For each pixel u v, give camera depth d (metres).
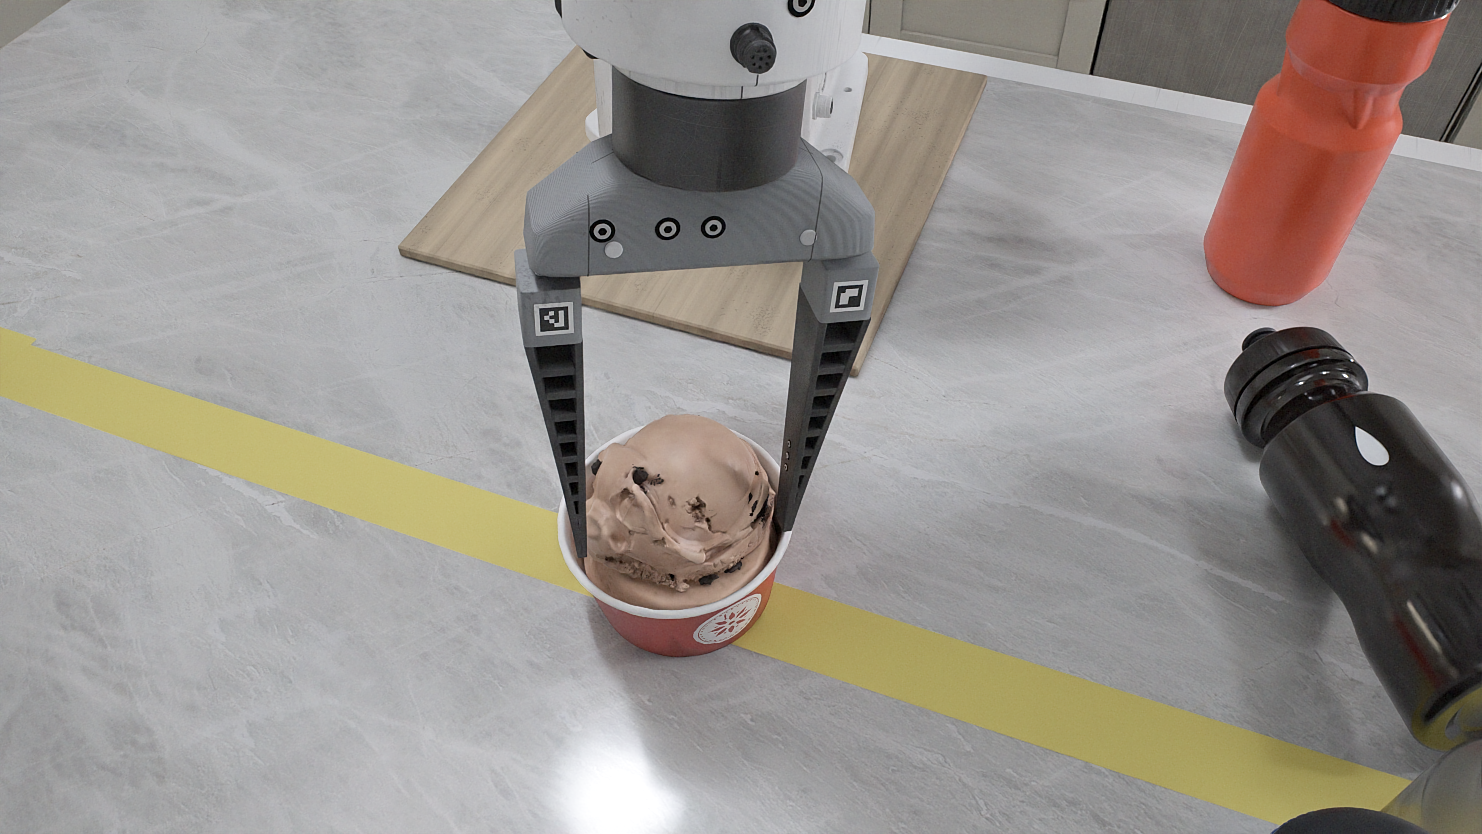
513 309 0.650
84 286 0.678
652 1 0.272
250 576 0.536
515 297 0.657
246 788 0.466
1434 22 0.490
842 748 0.469
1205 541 0.530
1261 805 0.446
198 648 0.511
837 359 0.405
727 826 0.449
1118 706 0.477
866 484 0.559
